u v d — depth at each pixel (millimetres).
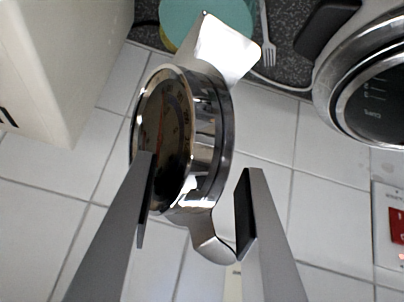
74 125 360
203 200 116
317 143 557
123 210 98
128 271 91
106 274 83
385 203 523
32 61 233
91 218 424
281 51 499
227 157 106
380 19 255
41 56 237
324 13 289
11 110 320
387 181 555
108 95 508
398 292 473
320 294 447
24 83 264
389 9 255
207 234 112
